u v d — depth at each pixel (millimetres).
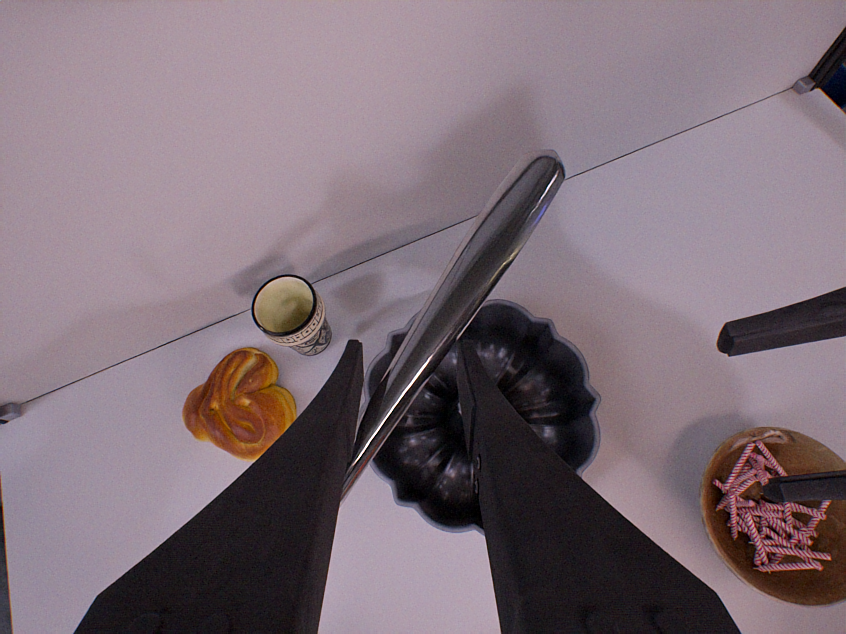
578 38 507
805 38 668
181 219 508
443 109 520
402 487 536
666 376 623
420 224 696
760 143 740
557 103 584
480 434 117
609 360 637
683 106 698
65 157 398
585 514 90
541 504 92
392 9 400
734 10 562
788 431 511
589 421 524
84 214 454
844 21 669
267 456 104
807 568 460
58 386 688
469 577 558
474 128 565
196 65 376
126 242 505
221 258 588
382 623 549
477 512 560
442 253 718
